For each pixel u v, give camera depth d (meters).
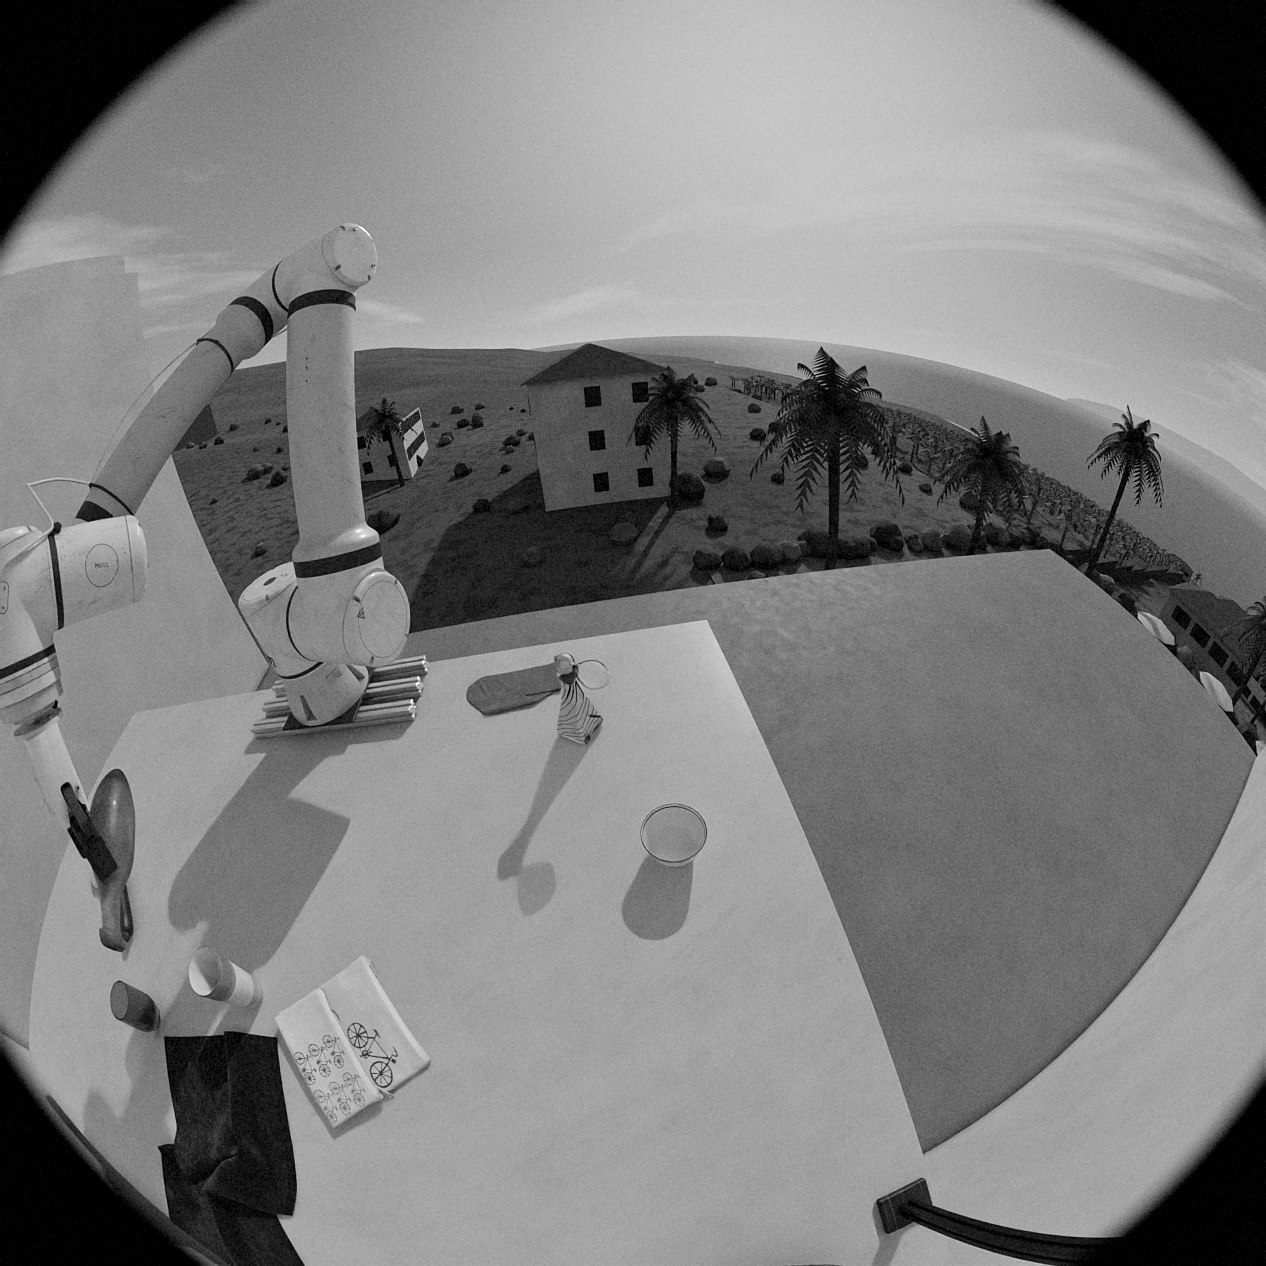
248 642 2.058
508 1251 0.138
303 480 0.512
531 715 0.796
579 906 0.520
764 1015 0.391
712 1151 0.261
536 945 0.476
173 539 1.409
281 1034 0.312
